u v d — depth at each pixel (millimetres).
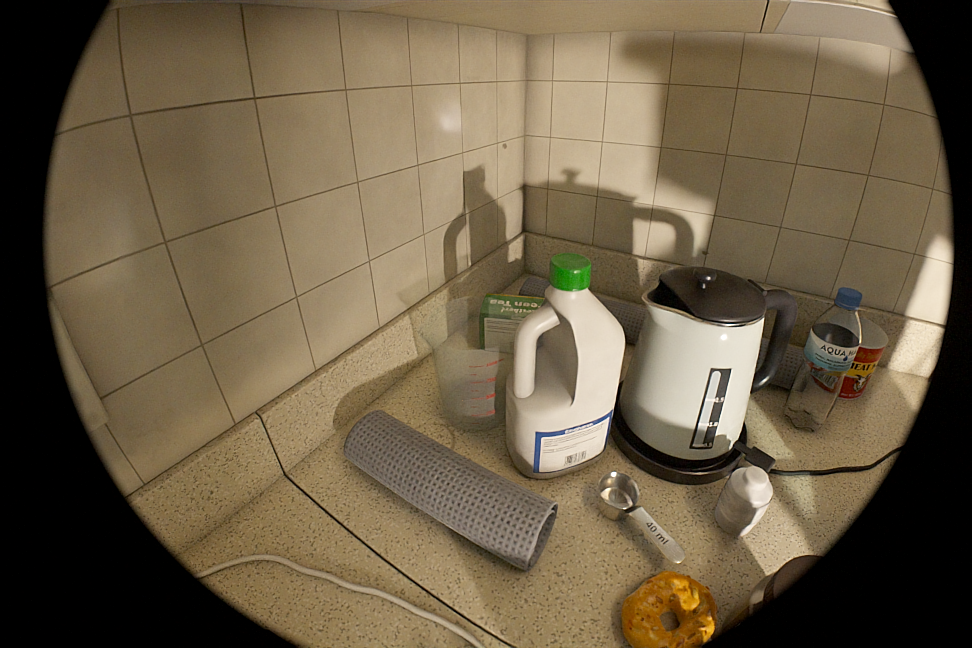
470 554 368
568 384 417
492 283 801
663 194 713
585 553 367
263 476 418
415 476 399
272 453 426
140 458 306
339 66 421
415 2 383
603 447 459
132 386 298
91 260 259
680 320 401
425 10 436
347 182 464
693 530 381
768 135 591
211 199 336
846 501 377
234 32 320
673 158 683
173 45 281
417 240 594
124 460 291
